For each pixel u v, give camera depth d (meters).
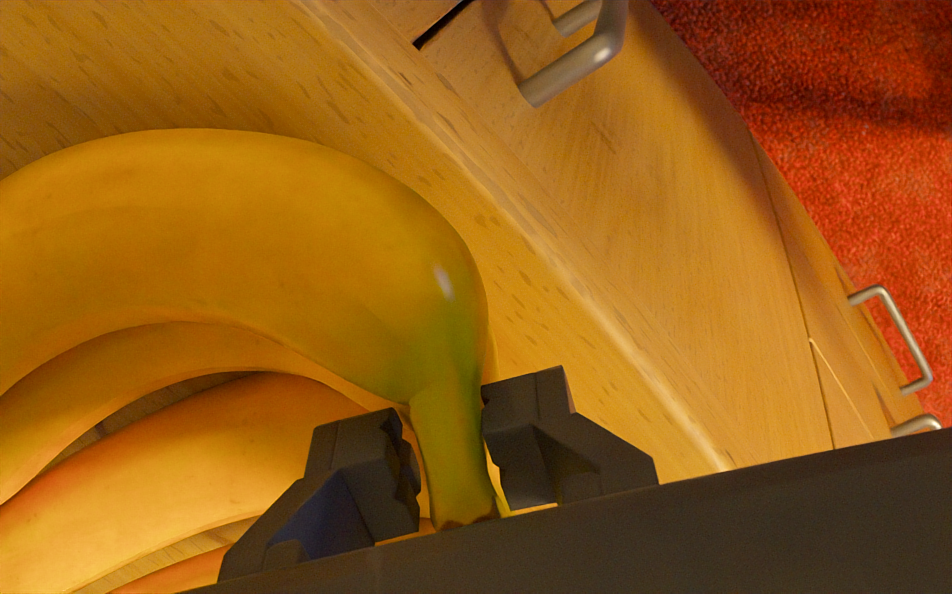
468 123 0.189
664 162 0.401
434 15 0.252
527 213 0.192
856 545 0.099
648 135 0.402
